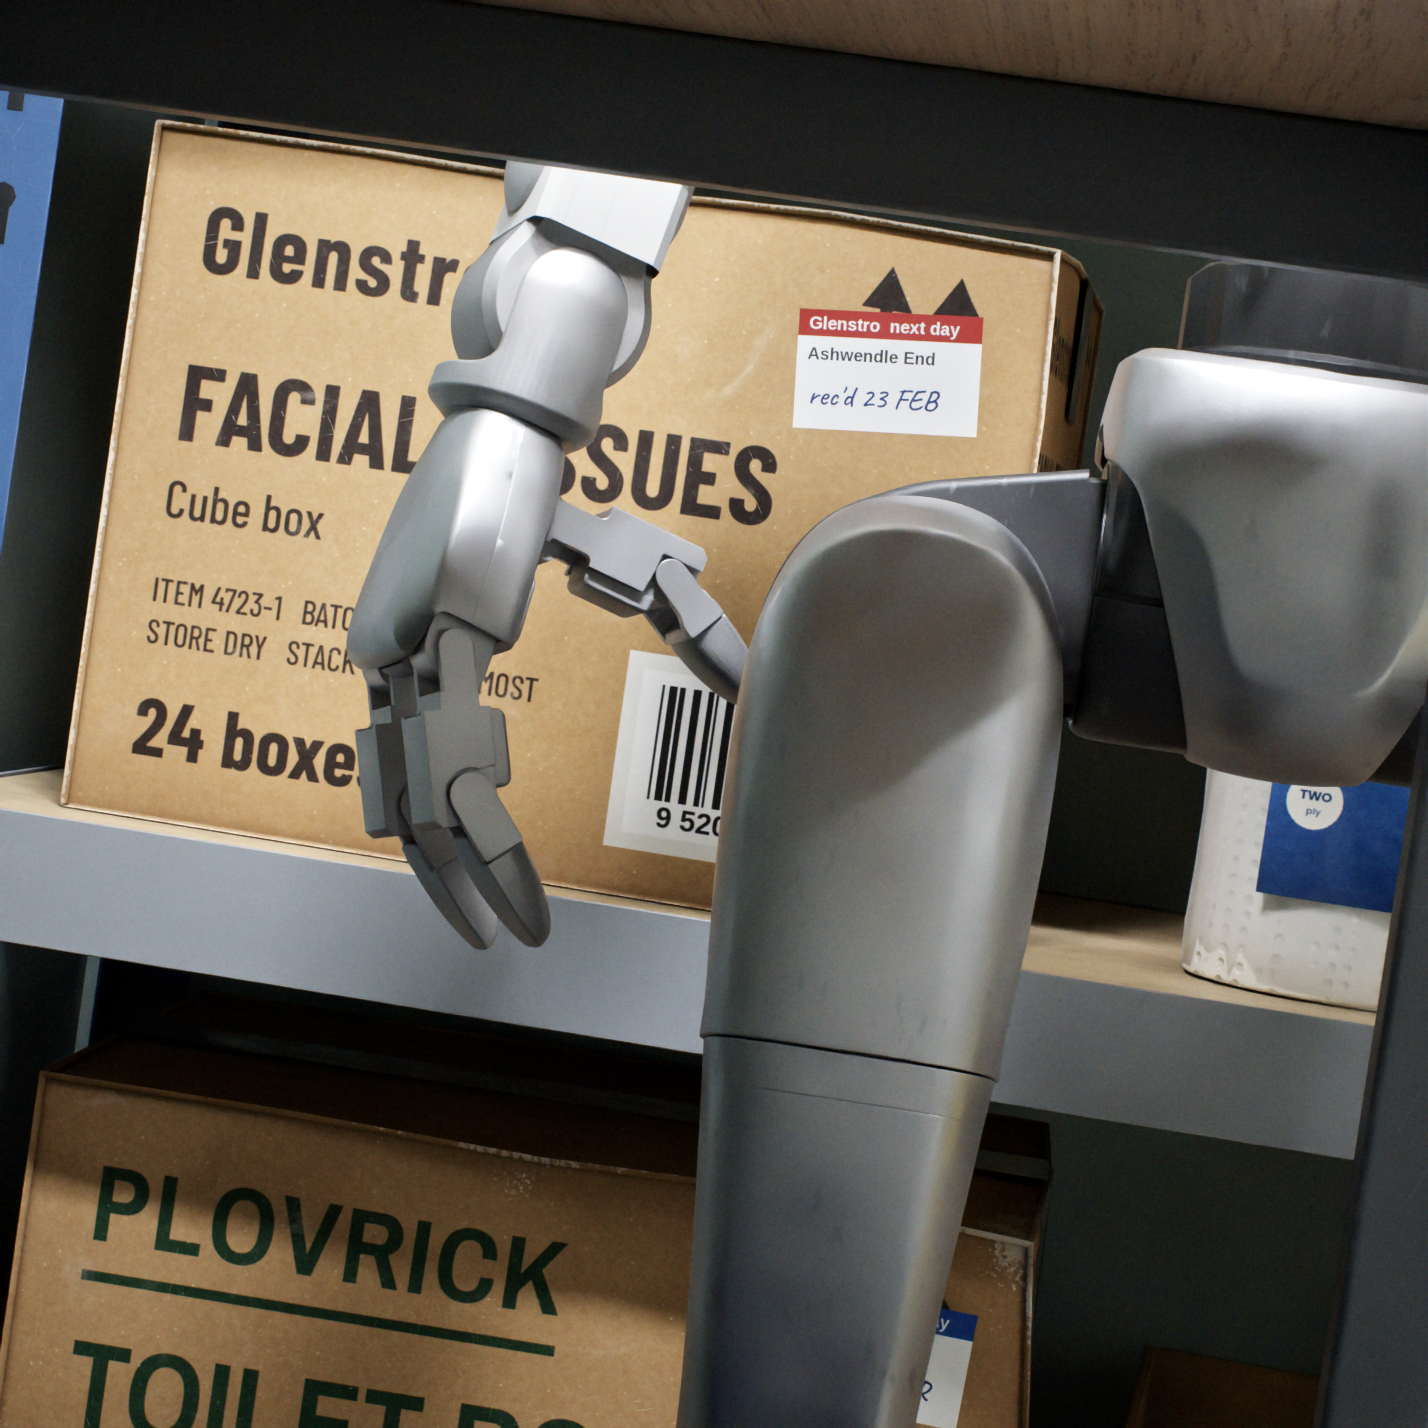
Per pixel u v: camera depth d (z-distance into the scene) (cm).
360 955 141.4
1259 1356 179.6
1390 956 102.1
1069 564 114.6
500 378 118.8
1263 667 111.6
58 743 174.3
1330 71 93.3
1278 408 111.3
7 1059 173.7
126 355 147.6
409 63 104.1
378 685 122.3
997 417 143.2
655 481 144.8
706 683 123.5
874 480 143.7
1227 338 114.2
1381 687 111.6
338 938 141.4
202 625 147.5
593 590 121.1
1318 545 110.8
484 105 103.9
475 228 145.9
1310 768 114.2
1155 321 179.0
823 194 103.0
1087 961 147.5
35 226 141.8
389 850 146.7
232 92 104.6
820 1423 109.6
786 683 110.3
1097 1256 180.2
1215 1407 171.1
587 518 120.9
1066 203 102.3
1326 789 143.2
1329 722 112.4
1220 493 111.1
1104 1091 138.6
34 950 175.5
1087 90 102.2
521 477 118.1
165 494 147.6
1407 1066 101.3
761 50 103.1
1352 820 143.1
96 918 142.4
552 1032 182.7
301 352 146.7
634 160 103.5
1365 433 111.0
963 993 108.6
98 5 105.0
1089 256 179.2
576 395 119.4
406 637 116.4
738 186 103.4
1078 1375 180.5
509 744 145.8
